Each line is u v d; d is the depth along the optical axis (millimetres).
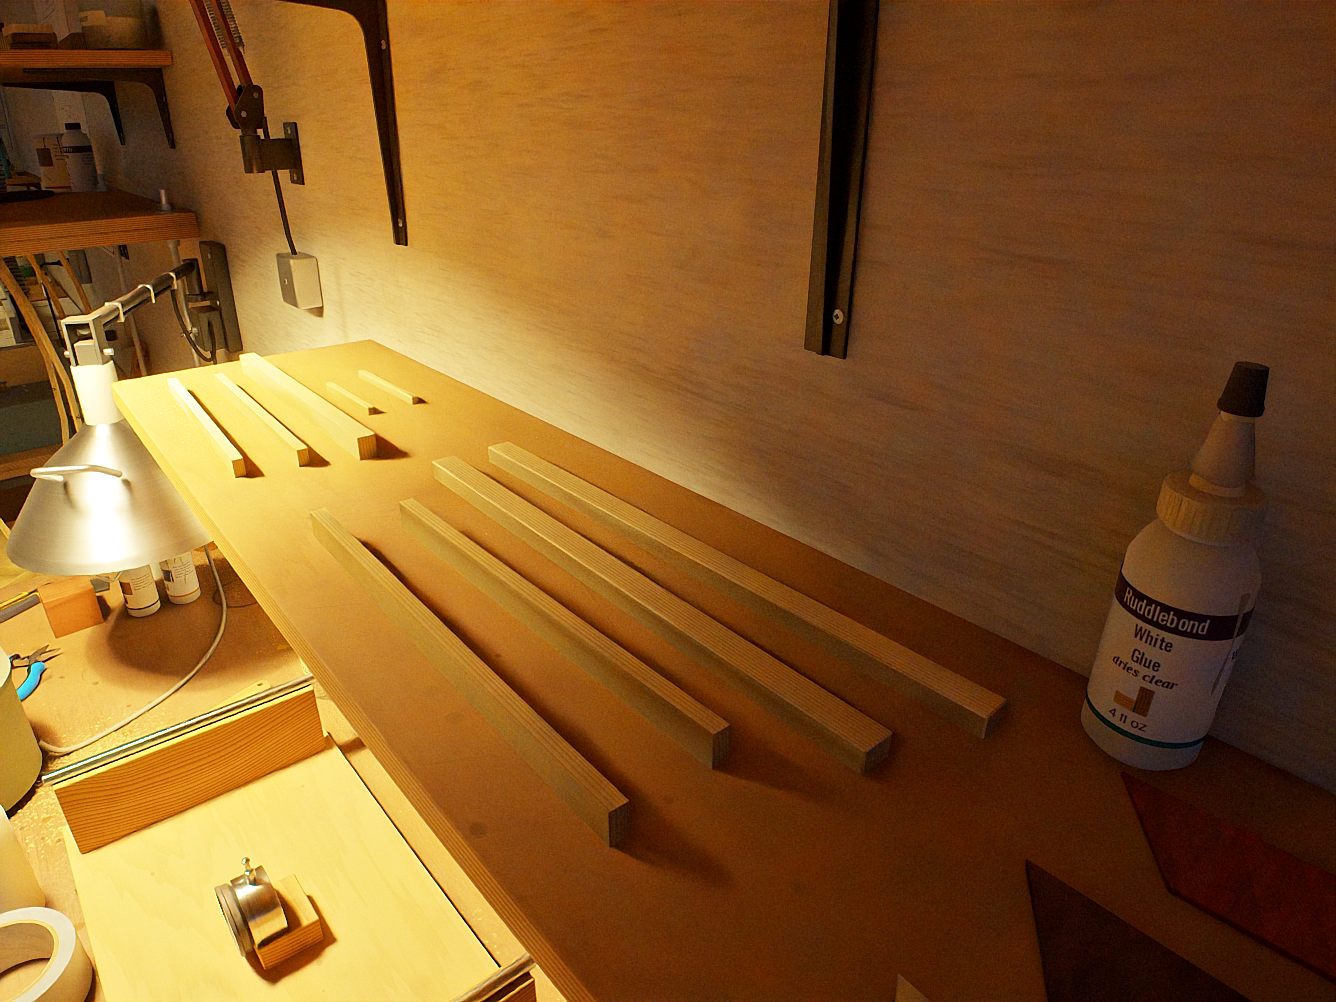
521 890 241
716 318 455
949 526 376
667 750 298
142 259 1746
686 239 457
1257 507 249
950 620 379
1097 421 312
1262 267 257
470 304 664
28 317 1460
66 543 825
